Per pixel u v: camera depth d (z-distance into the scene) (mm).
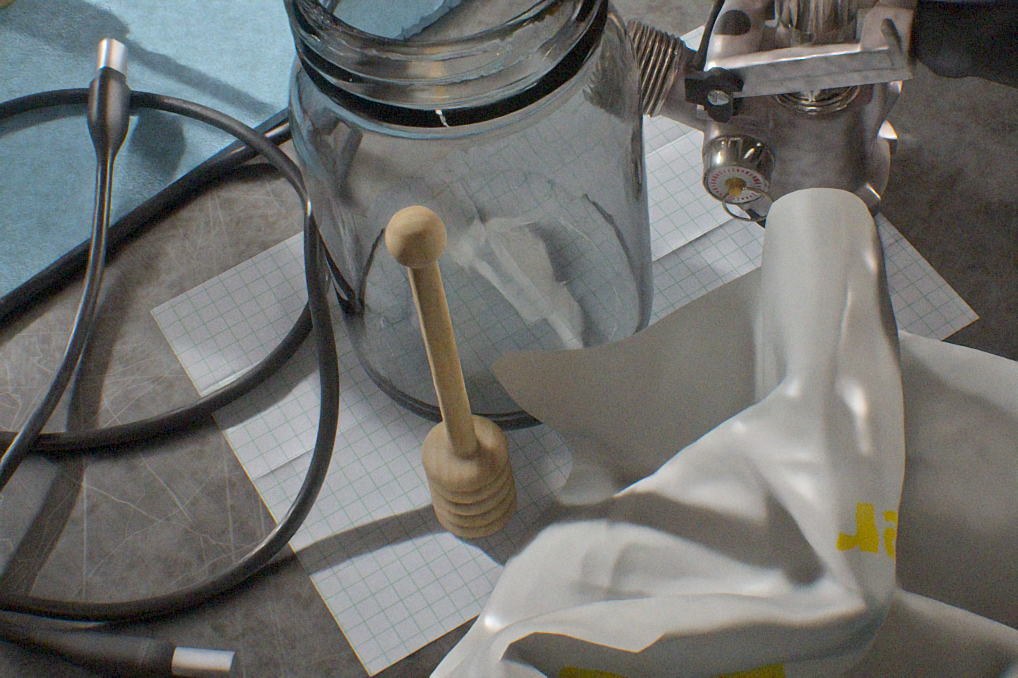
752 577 390
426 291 393
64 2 580
